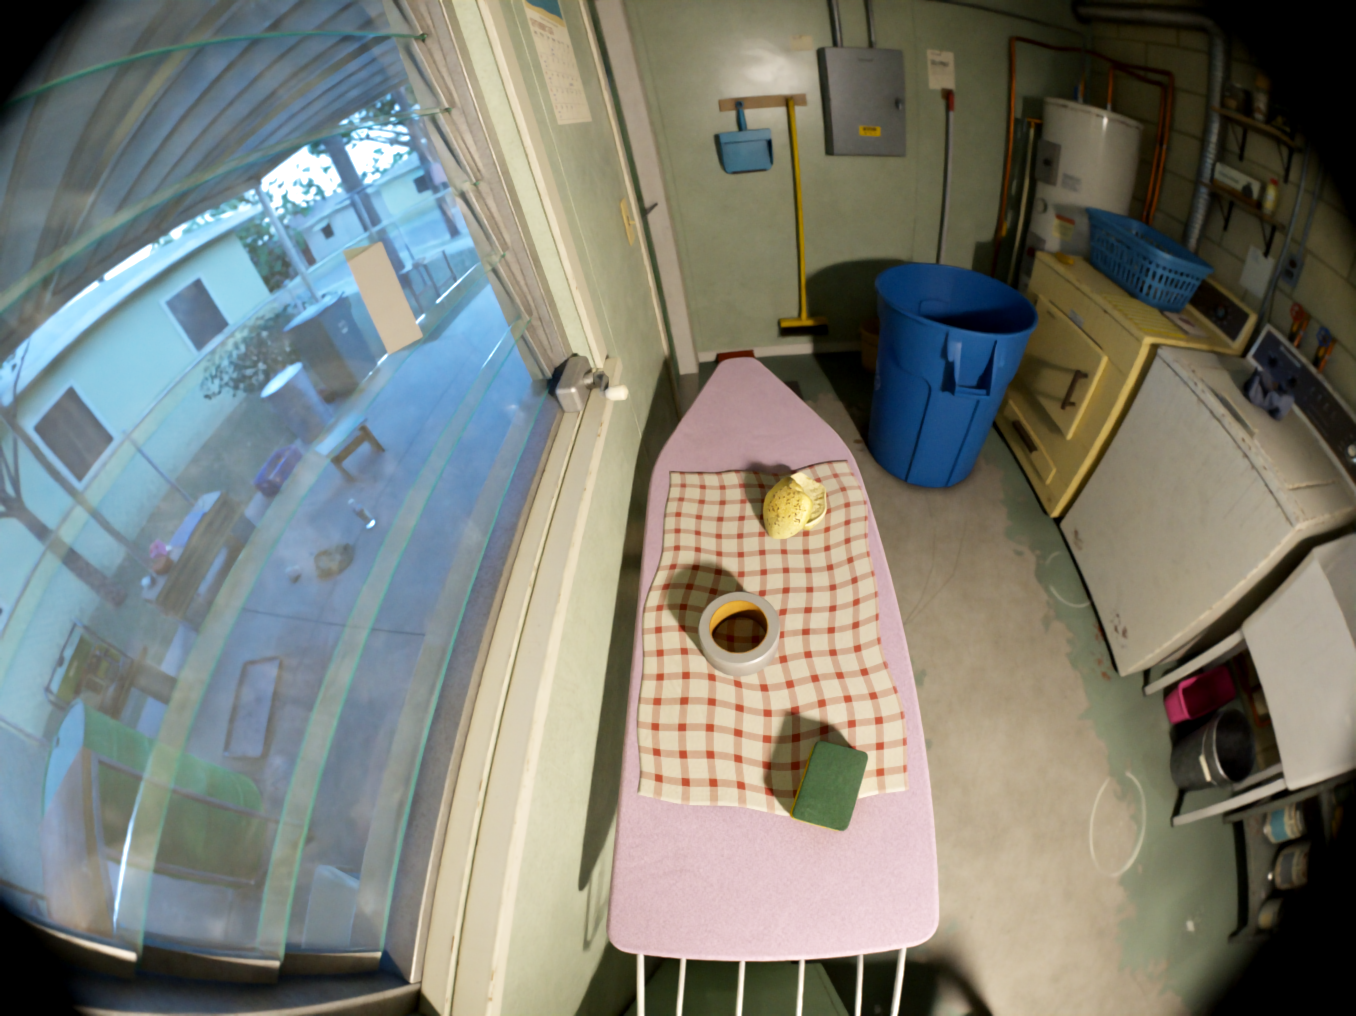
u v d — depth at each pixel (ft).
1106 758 2.727
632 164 5.290
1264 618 1.390
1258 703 1.812
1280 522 1.190
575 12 1.922
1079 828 2.421
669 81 4.715
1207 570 2.013
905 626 4.448
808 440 2.611
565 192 1.848
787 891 1.187
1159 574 2.668
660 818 1.466
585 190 2.151
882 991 2.108
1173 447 2.434
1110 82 2.112
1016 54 3.088
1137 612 2.963
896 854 1.171
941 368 4.138
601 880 1.684
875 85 4.048
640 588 2.191
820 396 7.264
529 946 1.001
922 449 5.072
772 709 1.666
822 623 1.859
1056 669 3.558
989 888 2.440
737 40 4.105
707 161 5.671
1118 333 2.899
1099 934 1.578
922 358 4.236
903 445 5.318
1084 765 2.800
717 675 1.814
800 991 0.943
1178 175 2.212
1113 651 3.289
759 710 1.675
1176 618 2.369
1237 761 1.541
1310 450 1.121
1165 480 2.581
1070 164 3.281
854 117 4.502
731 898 1.211
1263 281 1.525
